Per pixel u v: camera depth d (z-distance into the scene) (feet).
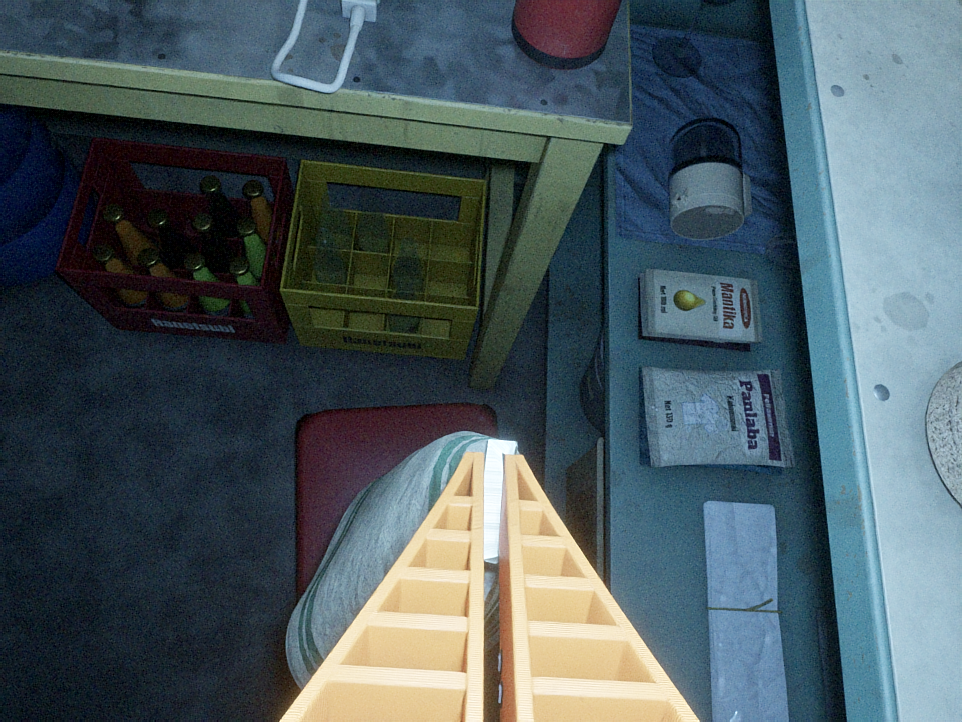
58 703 3.310
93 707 3.322
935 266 1.057
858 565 0.921
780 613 2.359
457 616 0.354
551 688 0.319
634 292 2.692
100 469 3.680
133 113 1.902
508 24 1.785
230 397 3.886
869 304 1.020
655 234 2.784
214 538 3.637
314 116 1.878
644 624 2.296
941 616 0.882
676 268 2.749
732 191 2.567
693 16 3.109
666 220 2.812
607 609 0.367
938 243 1.072
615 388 2.554
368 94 1.671
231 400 3.881
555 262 4.034
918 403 0.977
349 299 3.363
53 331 3.887
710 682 2.260
